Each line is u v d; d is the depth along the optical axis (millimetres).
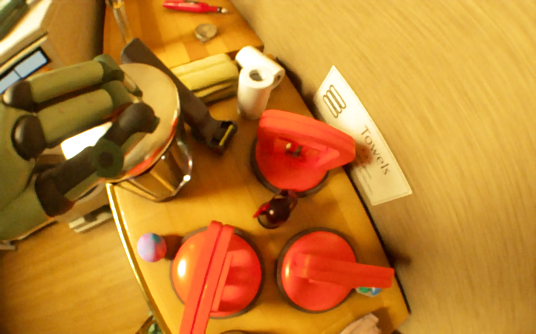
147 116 66
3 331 452
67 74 51
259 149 284
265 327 235
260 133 230
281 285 247
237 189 281
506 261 119
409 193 230
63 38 210
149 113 66
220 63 290
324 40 254
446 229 192
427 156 191
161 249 216
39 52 170
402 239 267
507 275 118
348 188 314
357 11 184
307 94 350
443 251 201
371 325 228
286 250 261
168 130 145
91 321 733
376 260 289
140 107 64
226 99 319
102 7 457
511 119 95
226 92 304
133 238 235
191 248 228
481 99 115
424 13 123
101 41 435
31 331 558
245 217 273
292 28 299
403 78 180
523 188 97
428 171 196
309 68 313
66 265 787
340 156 236
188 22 387
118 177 130
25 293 631
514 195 107
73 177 56
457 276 185
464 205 163
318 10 233
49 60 196
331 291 239
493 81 98
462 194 162
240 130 307
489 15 73
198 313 147
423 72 156
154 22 373
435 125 169
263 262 251
